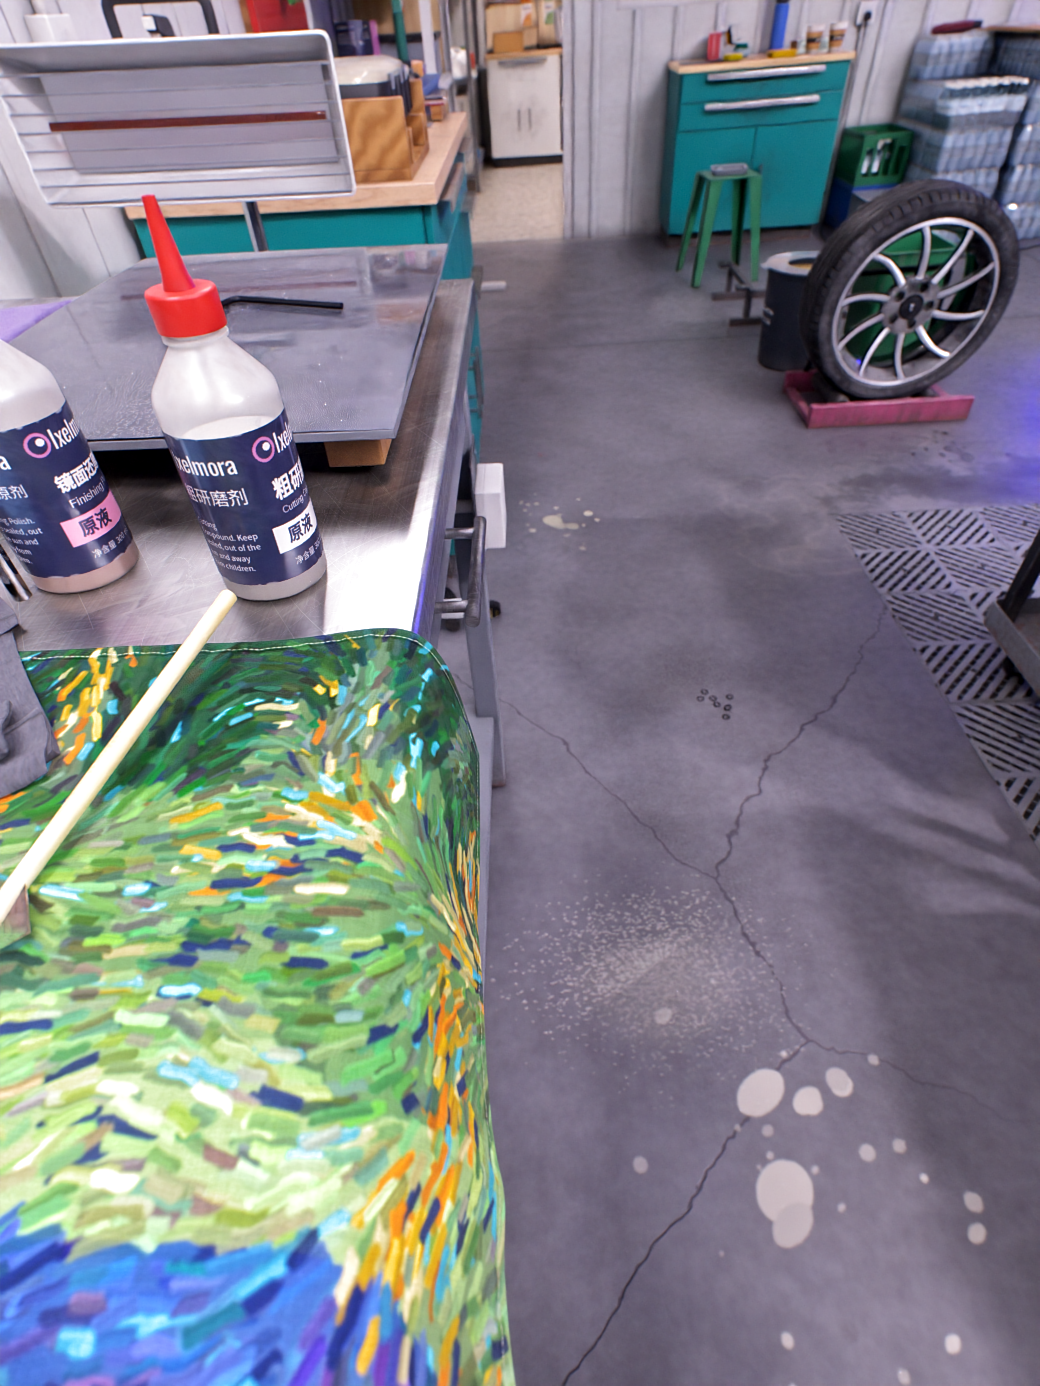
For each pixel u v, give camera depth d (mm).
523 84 6812
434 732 356
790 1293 882
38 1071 232
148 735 339
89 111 982
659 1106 1031
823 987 1141
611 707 1614
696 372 3018
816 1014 1112
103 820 304
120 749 313
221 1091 221
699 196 3871
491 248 4721
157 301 322
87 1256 198
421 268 752
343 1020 238
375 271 749
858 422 2563
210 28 912
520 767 1500
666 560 2026
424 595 420
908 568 1938
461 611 568
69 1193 208
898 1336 852
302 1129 213
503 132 6715
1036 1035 1078
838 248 2310
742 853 1323
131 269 808
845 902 1244
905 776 1433
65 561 415
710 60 4058
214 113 982
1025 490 2192
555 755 1519
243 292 708
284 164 1021
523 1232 935
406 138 1363
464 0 5337
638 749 1519
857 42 4155
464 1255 237
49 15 1204
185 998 247
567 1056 1085
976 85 3817
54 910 274
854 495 2228
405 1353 196
